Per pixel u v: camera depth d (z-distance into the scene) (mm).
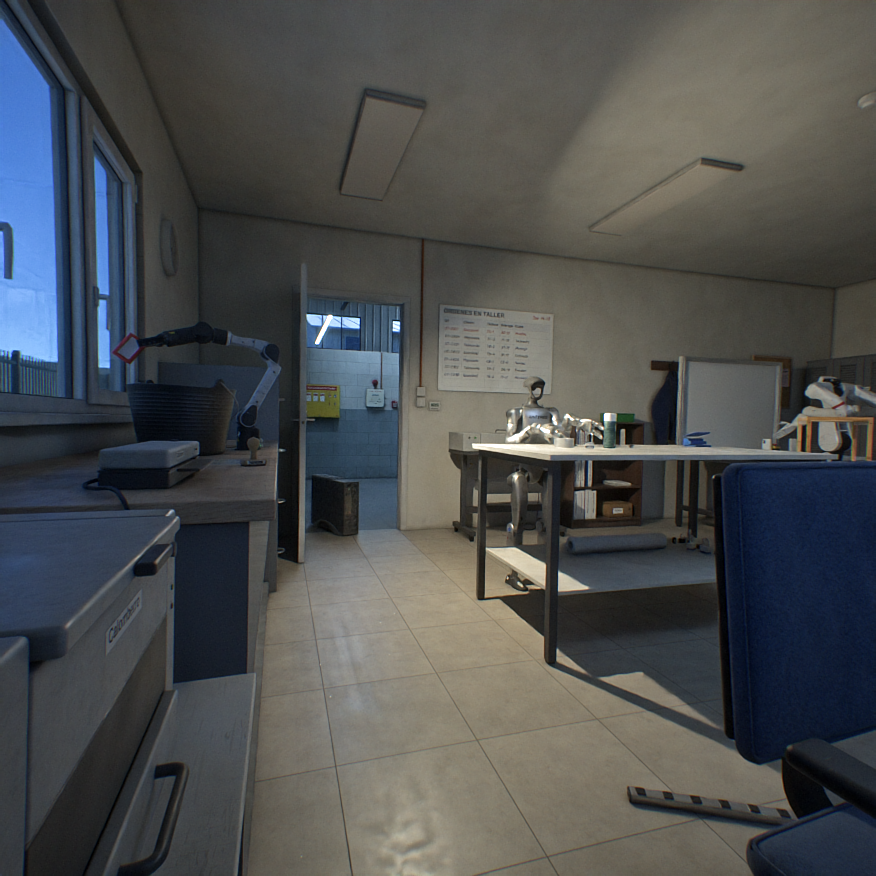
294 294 4401
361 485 7953
